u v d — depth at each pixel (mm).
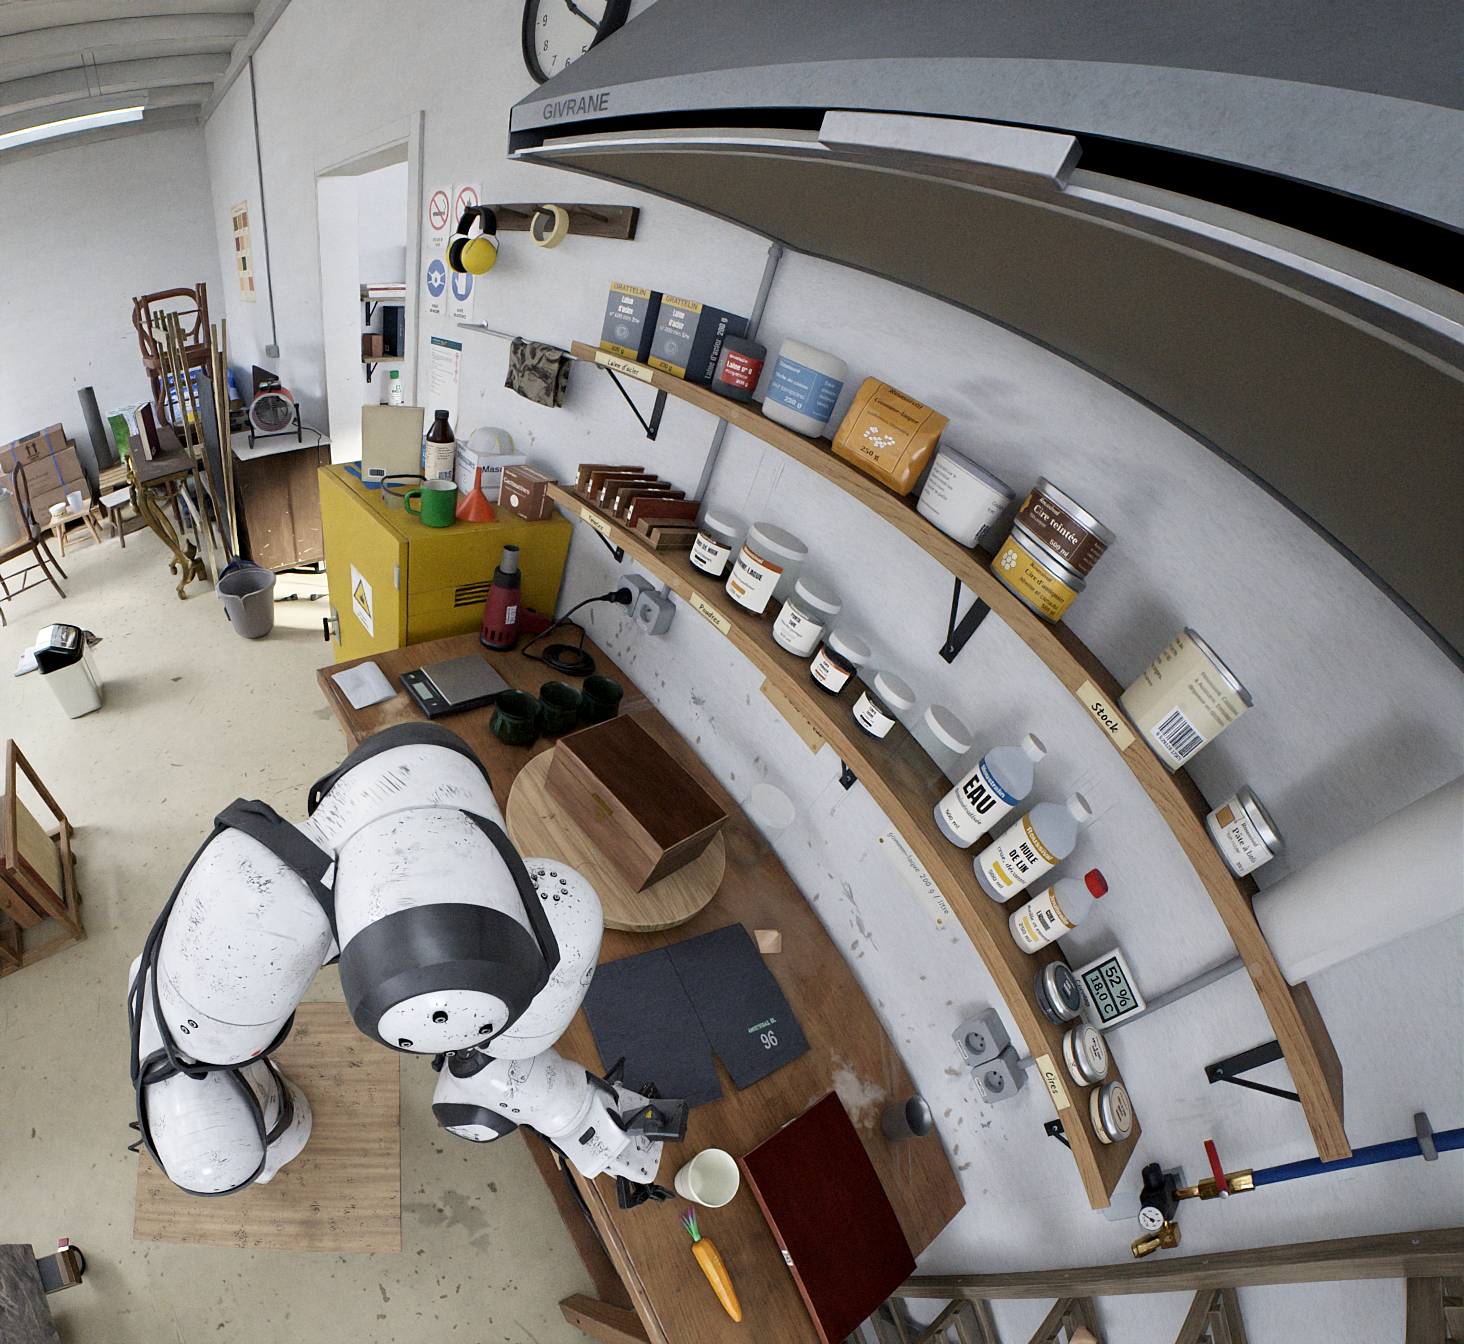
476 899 281
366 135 591
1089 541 227
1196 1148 323
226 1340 1410
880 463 403
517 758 1080
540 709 1068
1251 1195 236
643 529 783
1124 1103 393
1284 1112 200
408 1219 1559
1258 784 187
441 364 1143
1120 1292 403
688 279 465
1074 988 451
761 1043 860
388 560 1105
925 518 386
